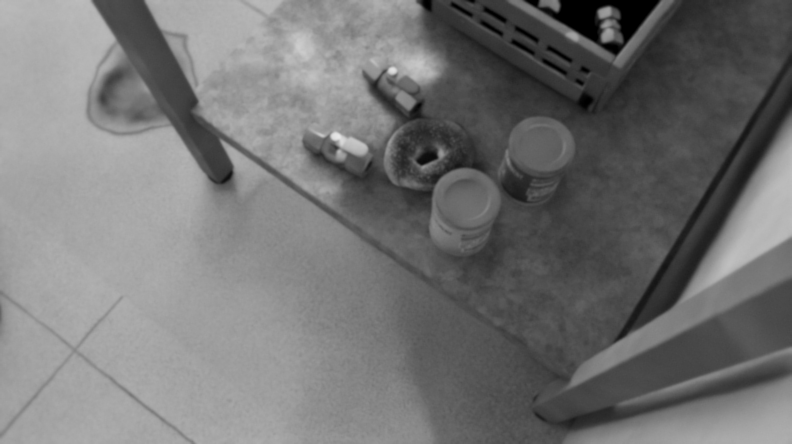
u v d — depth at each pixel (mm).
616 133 789
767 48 834
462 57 831
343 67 827
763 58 828
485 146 783
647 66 825
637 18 838
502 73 822
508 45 789
